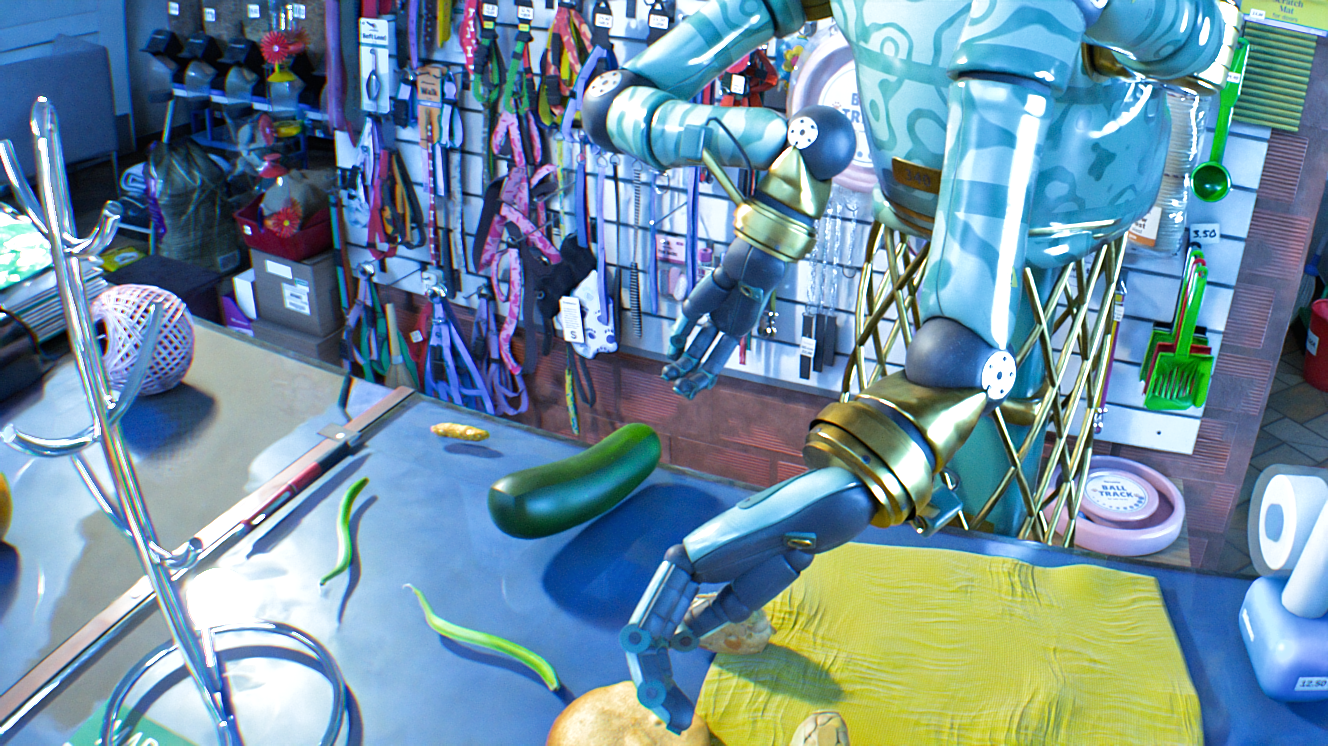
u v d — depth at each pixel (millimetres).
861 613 531
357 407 611
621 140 684
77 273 244
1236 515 2291
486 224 1801
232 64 2037
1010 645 527
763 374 1909
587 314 1815
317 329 1858
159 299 526
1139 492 1786
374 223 1736
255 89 2115
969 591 569
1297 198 1742
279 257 1806
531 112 1719
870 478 382
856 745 433
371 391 637
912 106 719
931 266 443
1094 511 1699
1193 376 1655
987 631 536
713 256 1828
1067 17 450
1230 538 2190
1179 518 1720
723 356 669
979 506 1047
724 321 669
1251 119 1619
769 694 454
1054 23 444
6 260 495
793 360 1891
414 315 1999
